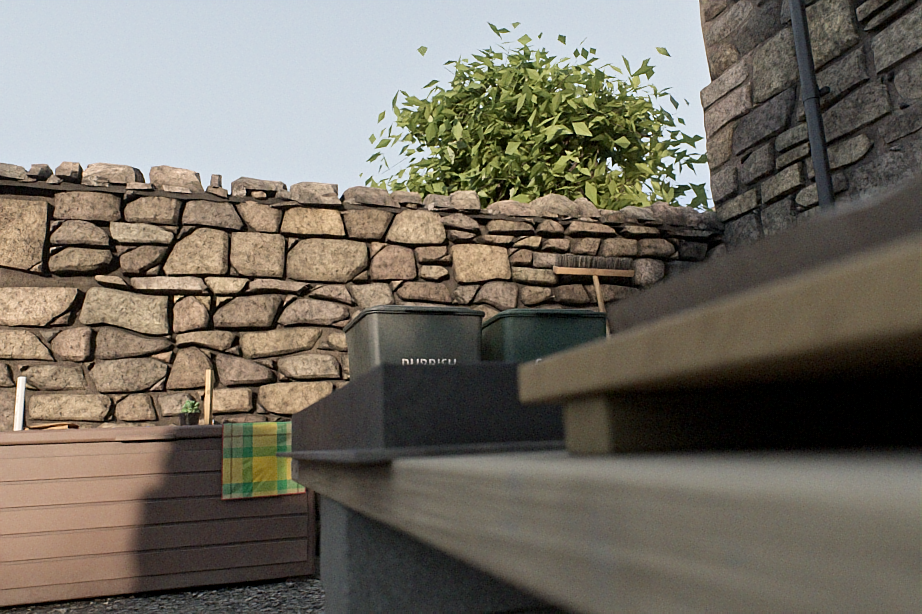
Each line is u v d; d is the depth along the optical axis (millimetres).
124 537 2191
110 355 2871
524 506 206
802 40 3312
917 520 88
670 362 209
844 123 3201
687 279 238
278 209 3214
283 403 3014
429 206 3446
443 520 285
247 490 2317
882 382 282
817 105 3241
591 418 273
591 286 3668
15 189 2920
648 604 144
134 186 3000
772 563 111
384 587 563
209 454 2317
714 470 136
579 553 173
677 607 135
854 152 3151
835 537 100
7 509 2112
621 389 257
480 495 243
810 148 3402
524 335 2763
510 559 216
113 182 2986
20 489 2129
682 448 269
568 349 2805
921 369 223
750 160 3791
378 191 3430
